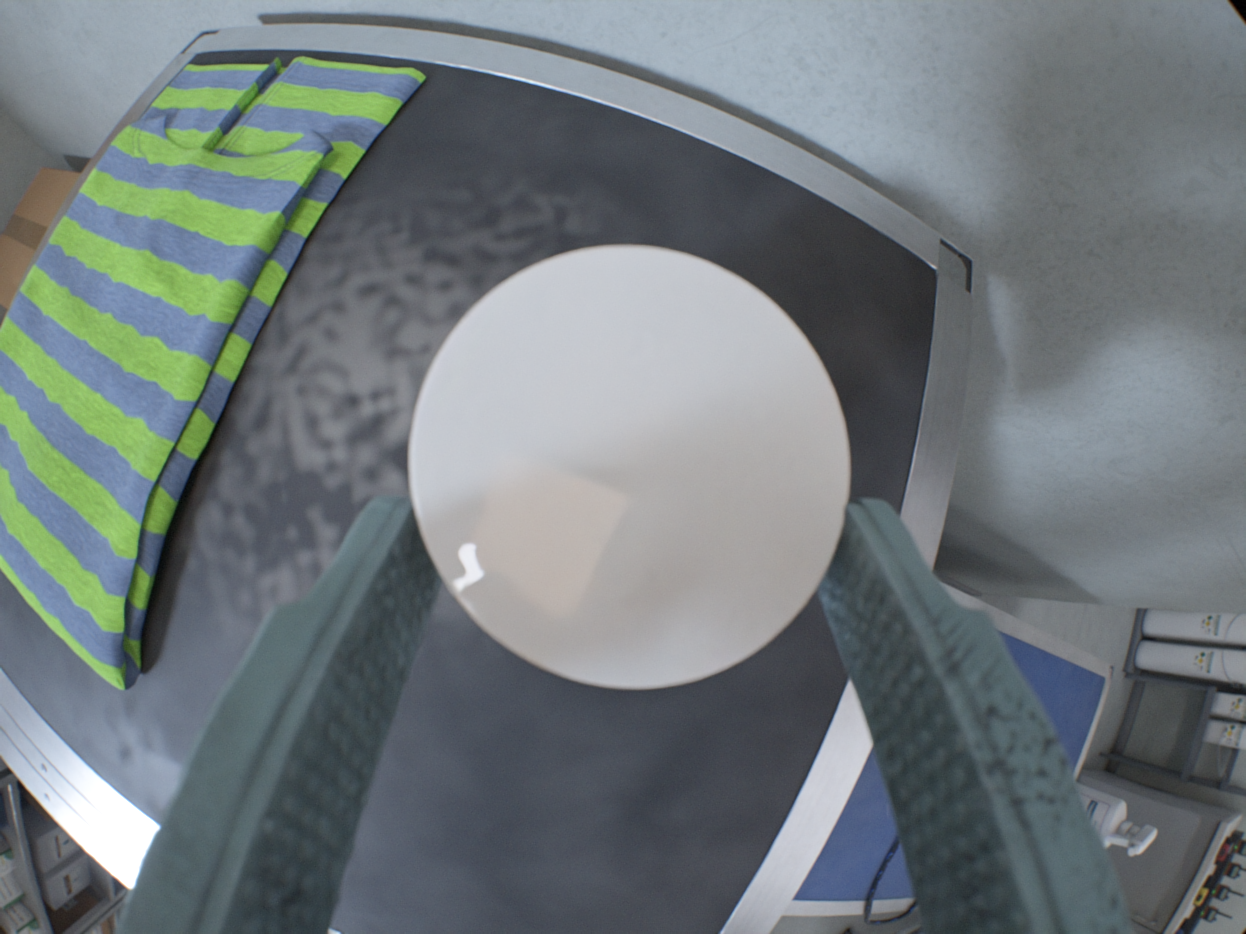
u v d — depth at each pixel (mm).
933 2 114
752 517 84
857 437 189
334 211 170
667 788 163
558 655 77
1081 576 659
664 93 198
